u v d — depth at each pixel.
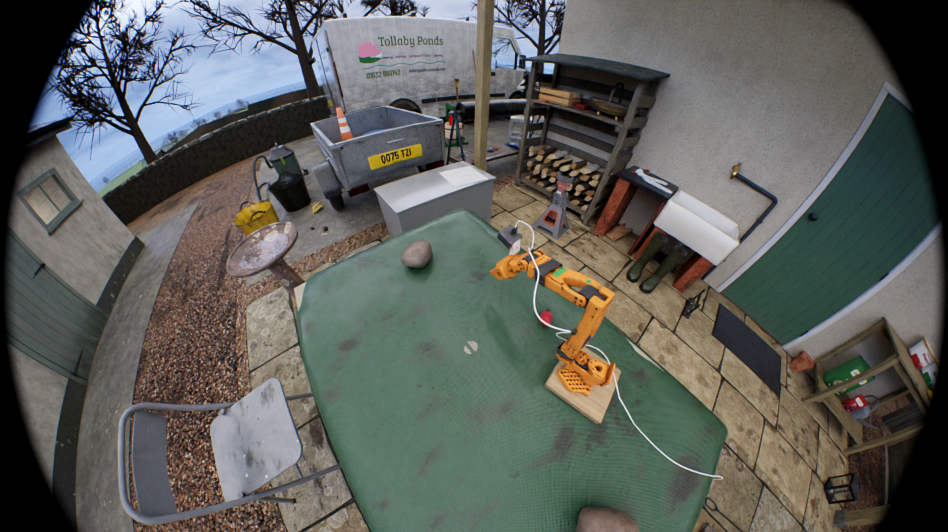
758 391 1.019
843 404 0.638
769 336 1.295
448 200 1.557
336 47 2.292
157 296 1.407
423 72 3.301
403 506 0.326
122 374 0.861
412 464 0.377
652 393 0.461
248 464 0.499
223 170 3.741
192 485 0.625
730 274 1.478
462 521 0.316
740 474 0.730
